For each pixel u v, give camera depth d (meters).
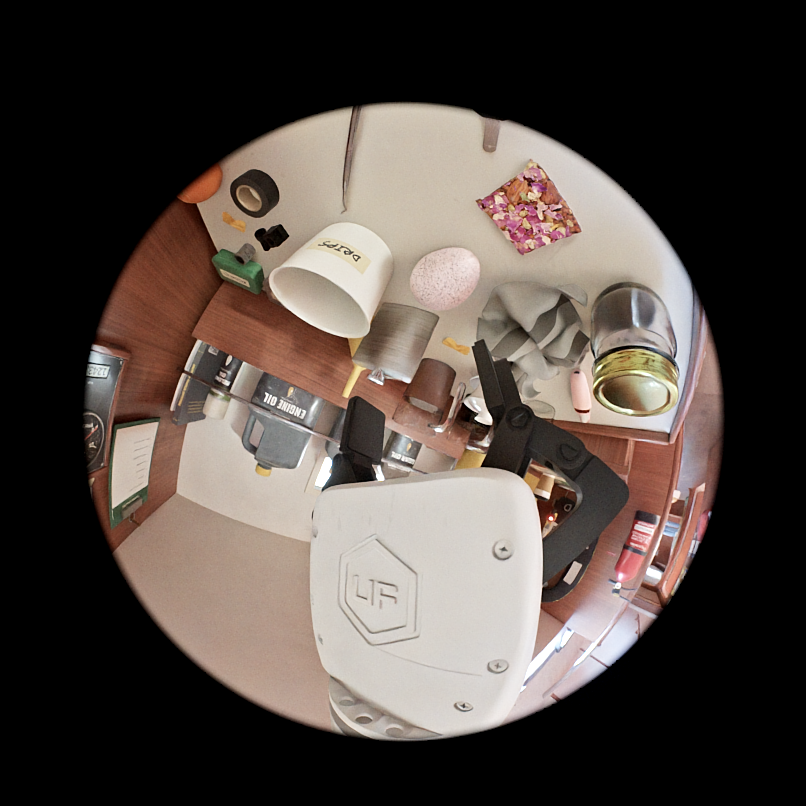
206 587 0.243
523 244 0.110
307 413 0.469
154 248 0.089
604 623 0.341
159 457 0.312
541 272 0.132
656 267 0.050
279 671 0.160
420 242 0.158
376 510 0.068
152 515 0.275
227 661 0.118
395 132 0.050
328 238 0.140
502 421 0.070
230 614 0.224
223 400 0.390
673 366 0.056
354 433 0.123
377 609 0.050
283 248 0.207
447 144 0.054
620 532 0.518
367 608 0.052
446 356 0.388
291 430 0.454
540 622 0.515
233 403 0.512
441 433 0.605
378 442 0.139
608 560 0.503
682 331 0.066
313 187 0.106
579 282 0.116
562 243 0.093
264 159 0.063
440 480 0.059
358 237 0.150
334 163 0.080
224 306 0.313
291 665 0.187
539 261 0.122
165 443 0.334
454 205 0.106
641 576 0.331
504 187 0.071
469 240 0.136
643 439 0.222
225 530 0.465
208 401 0.365
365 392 0.491
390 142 0.059
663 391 0.067
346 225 0.147
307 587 0.449
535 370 0.222
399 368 0.260
